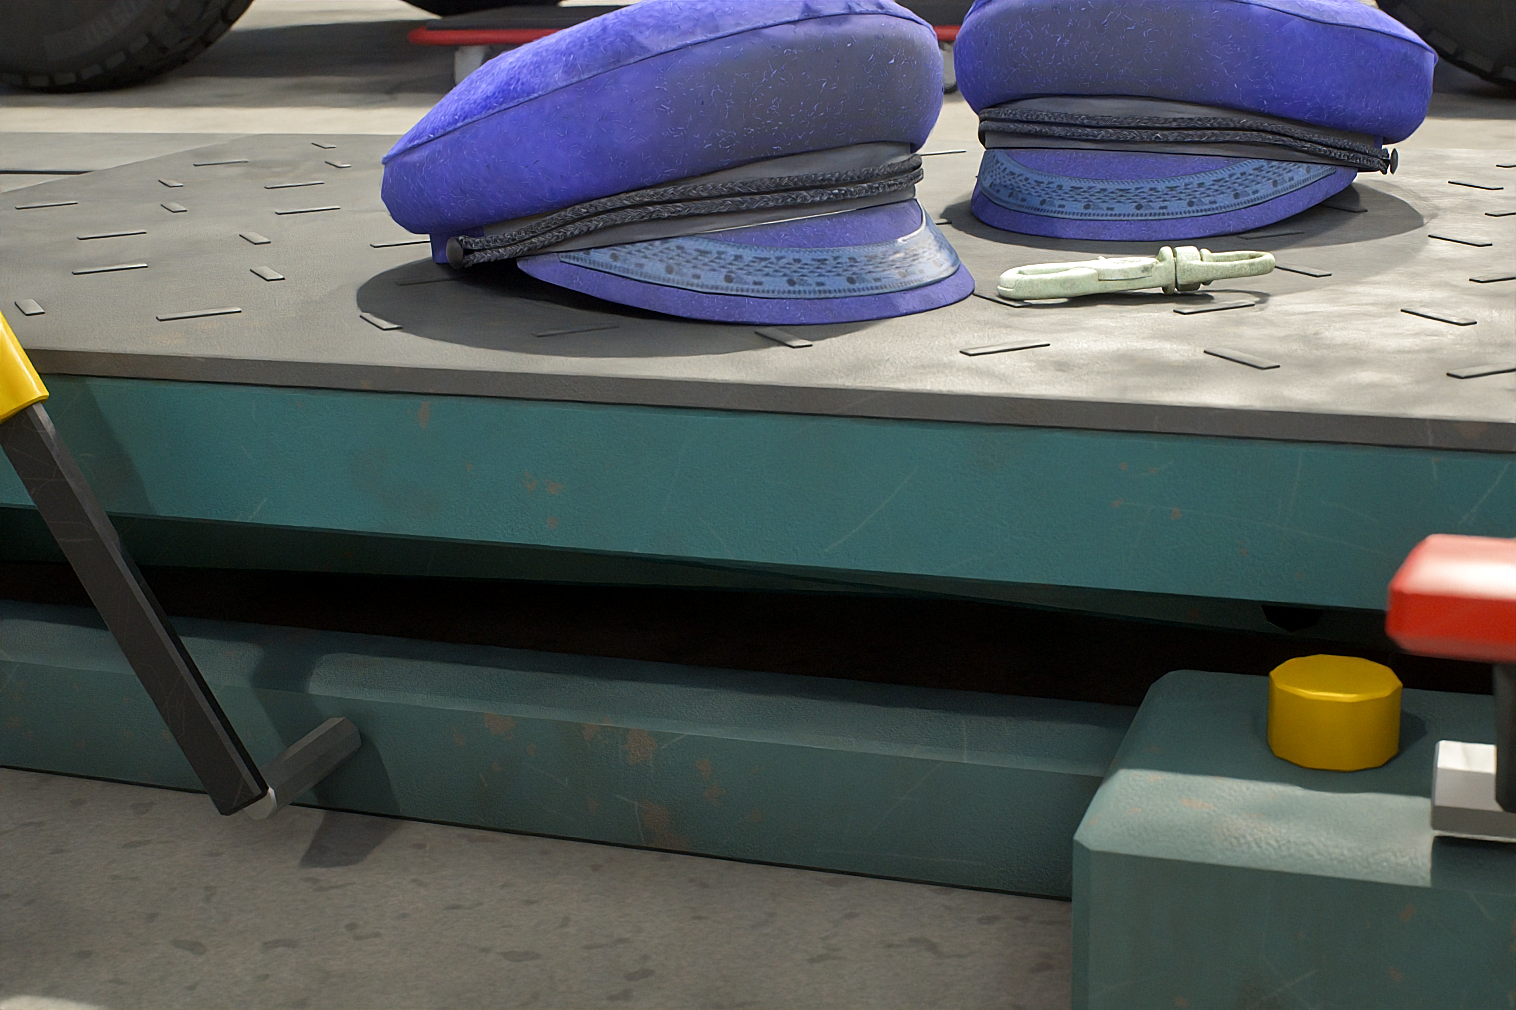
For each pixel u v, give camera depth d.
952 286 0.800
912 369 0.695
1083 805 0.726
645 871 0.772
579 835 0.793
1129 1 0.913
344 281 0.876
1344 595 0.643
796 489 0.691
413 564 0.897
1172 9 0.909
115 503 0.778
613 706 0.786
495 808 0.802
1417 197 1.010
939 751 0.740
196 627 0.882
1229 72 0.913
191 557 0.932
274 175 1.199
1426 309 0.758
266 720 0.825
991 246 0.911
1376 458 0.630
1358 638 0.746
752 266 0.772
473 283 0.863
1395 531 0.633
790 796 0.761
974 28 0.977
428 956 0.715
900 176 0.814
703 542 0.707
